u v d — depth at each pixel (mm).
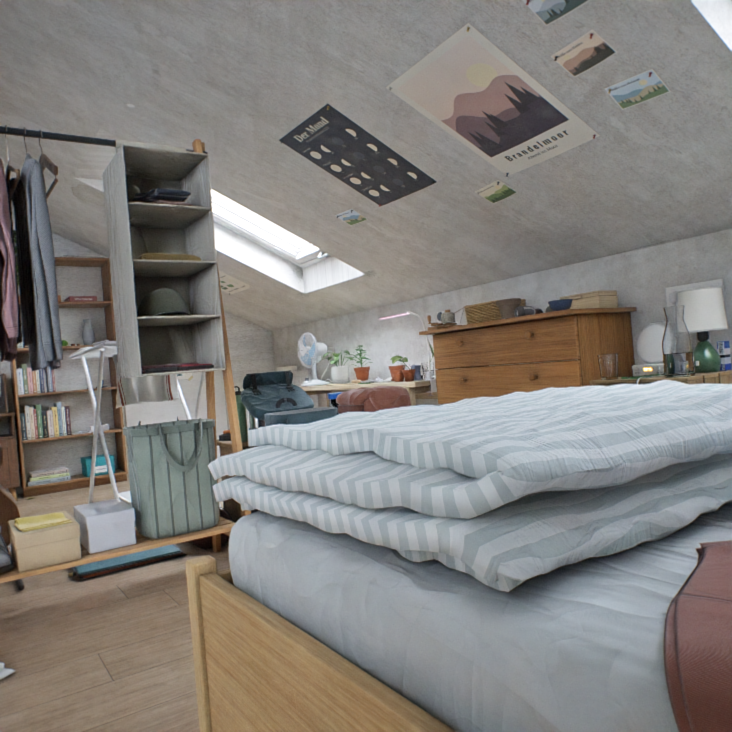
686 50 1652
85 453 4784
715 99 1777
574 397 1123
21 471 4366
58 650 1720
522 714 520
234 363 5484
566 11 1638
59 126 3069
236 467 981
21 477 4403
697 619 479
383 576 715
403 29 1859
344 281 3970
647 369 2412
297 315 4977
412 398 3491
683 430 731
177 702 1385
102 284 4892
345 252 3534
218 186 3198
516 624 551
